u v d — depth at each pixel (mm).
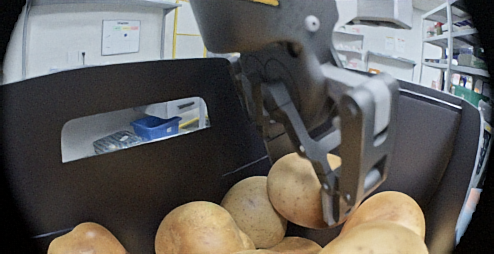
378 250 57
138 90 138
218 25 90
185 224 139
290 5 79
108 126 1733
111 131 1772
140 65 135
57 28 1062
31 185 86
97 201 126
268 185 168
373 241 62
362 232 71
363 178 82
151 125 2086
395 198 127
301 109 106
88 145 1546
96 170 123
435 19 1901
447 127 127
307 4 80
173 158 168
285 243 220
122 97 131
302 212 149
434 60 1815
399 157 164
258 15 81
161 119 2182
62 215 105
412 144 154
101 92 119
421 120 145
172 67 153
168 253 137
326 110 111
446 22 1778
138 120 1927
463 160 86
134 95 137
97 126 1619
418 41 3647
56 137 100
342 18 118
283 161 168
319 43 88
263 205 191
